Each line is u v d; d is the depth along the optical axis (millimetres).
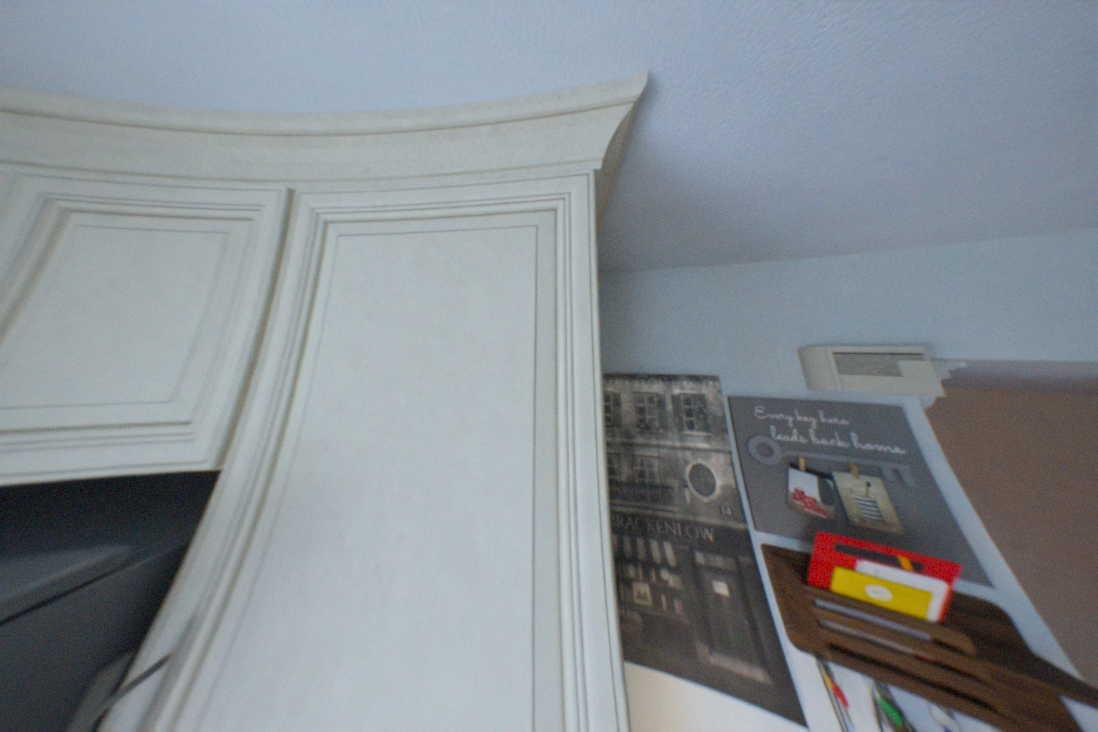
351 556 378
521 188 465
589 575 332
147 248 539
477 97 453
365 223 506
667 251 907
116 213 571
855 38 420
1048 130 598
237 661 373
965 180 686
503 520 360
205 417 452
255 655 372
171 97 518
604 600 326
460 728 327
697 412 875
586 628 324
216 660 380
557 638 333
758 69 433
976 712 676
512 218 464
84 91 540
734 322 953
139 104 537
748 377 910
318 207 519
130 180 571
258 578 390
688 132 510
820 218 765
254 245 517
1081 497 1907
